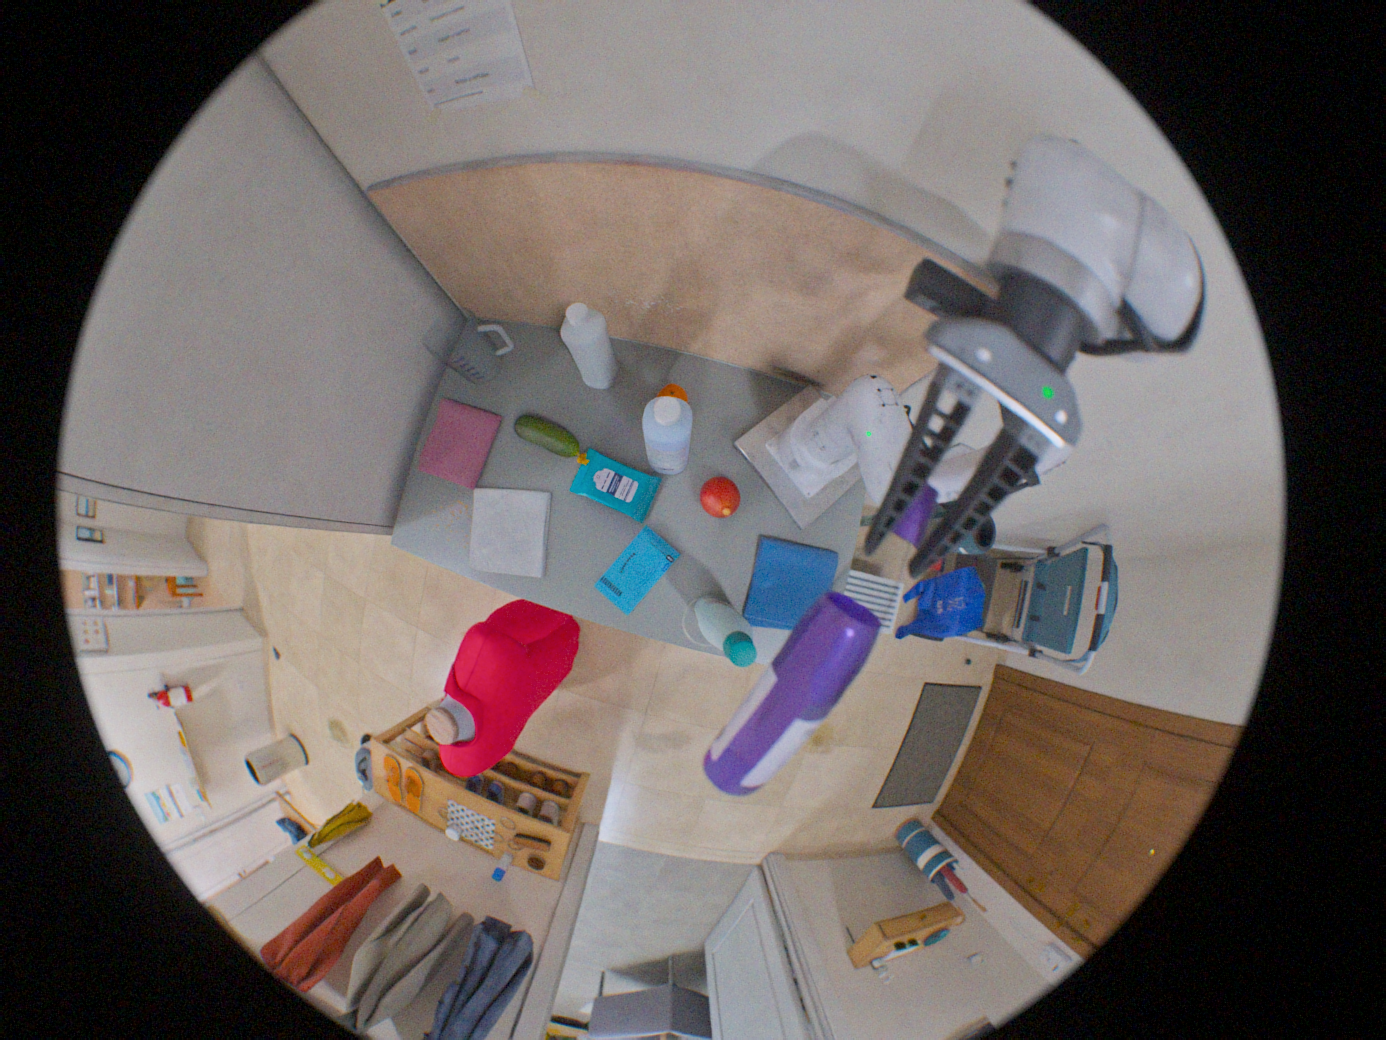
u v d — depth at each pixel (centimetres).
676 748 145.8
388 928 33.7
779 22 10.4
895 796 139.4
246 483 30.2
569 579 66.1
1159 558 56.8
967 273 28.5
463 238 44.7
